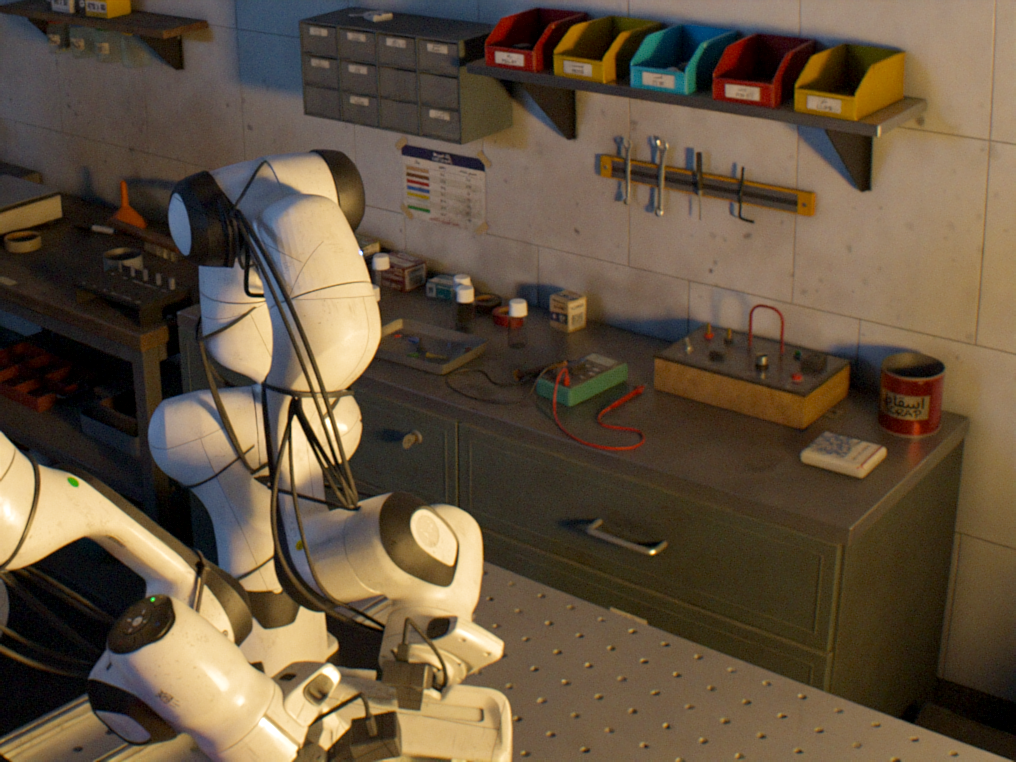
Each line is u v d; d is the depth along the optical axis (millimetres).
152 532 1421
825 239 2506
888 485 2167
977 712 2406
